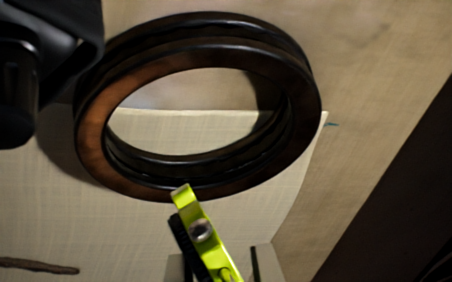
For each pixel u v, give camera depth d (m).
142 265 0.593
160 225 0.551
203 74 0.435
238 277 0.264
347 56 0.441
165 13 0.394
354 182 0.547
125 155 0.463
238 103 0.459
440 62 0.458
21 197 0.499
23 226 0.526
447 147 2.205
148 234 0.559
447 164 2.276
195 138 0.479
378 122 0.495
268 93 0.456
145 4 0.387
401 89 0.472
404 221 2.506
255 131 0.479
